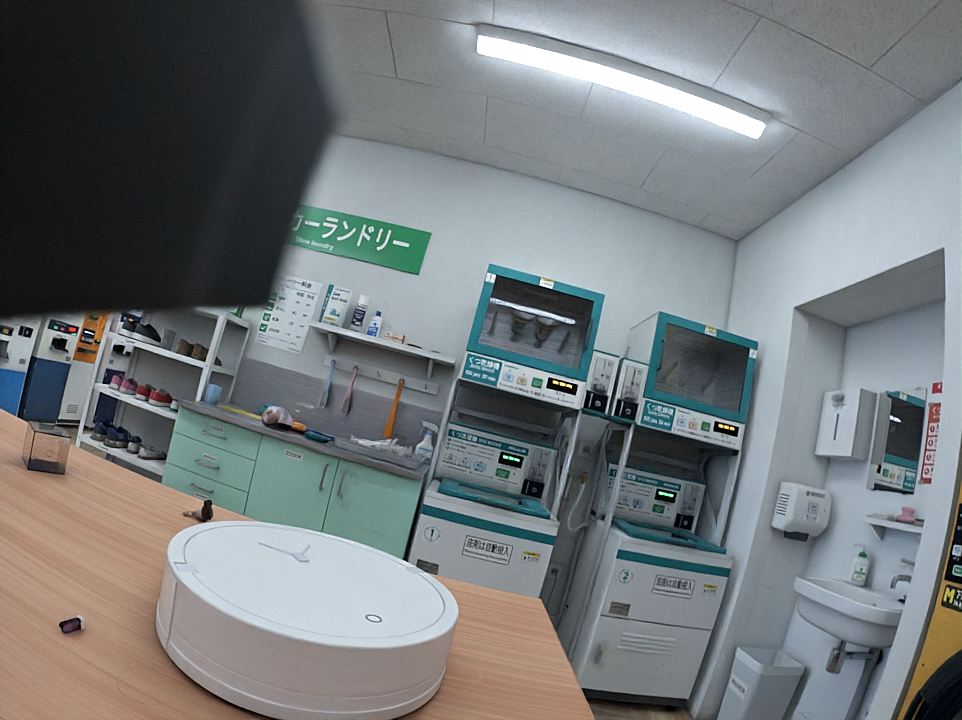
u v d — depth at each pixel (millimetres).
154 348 2255
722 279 2790
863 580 1500
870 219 1592
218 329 2281
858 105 1449
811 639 1712
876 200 1562
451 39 1815
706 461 2594
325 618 422
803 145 1801
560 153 2496
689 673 1874
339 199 2747
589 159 2477
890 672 983
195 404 2015
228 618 363
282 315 2642
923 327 1566
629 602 1909
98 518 626
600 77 1754
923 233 1288
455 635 669
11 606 325
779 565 1923
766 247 2446
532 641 710
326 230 2710
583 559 2361
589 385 2180
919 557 1044
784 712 1609
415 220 2748
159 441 2519
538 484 2390
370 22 1785
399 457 2095
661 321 2234
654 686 1861
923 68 1141
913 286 1487
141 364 2569
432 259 2722
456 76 2058
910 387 1585
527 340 2570
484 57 1889
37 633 313
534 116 2231
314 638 374
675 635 1896
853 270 1668
